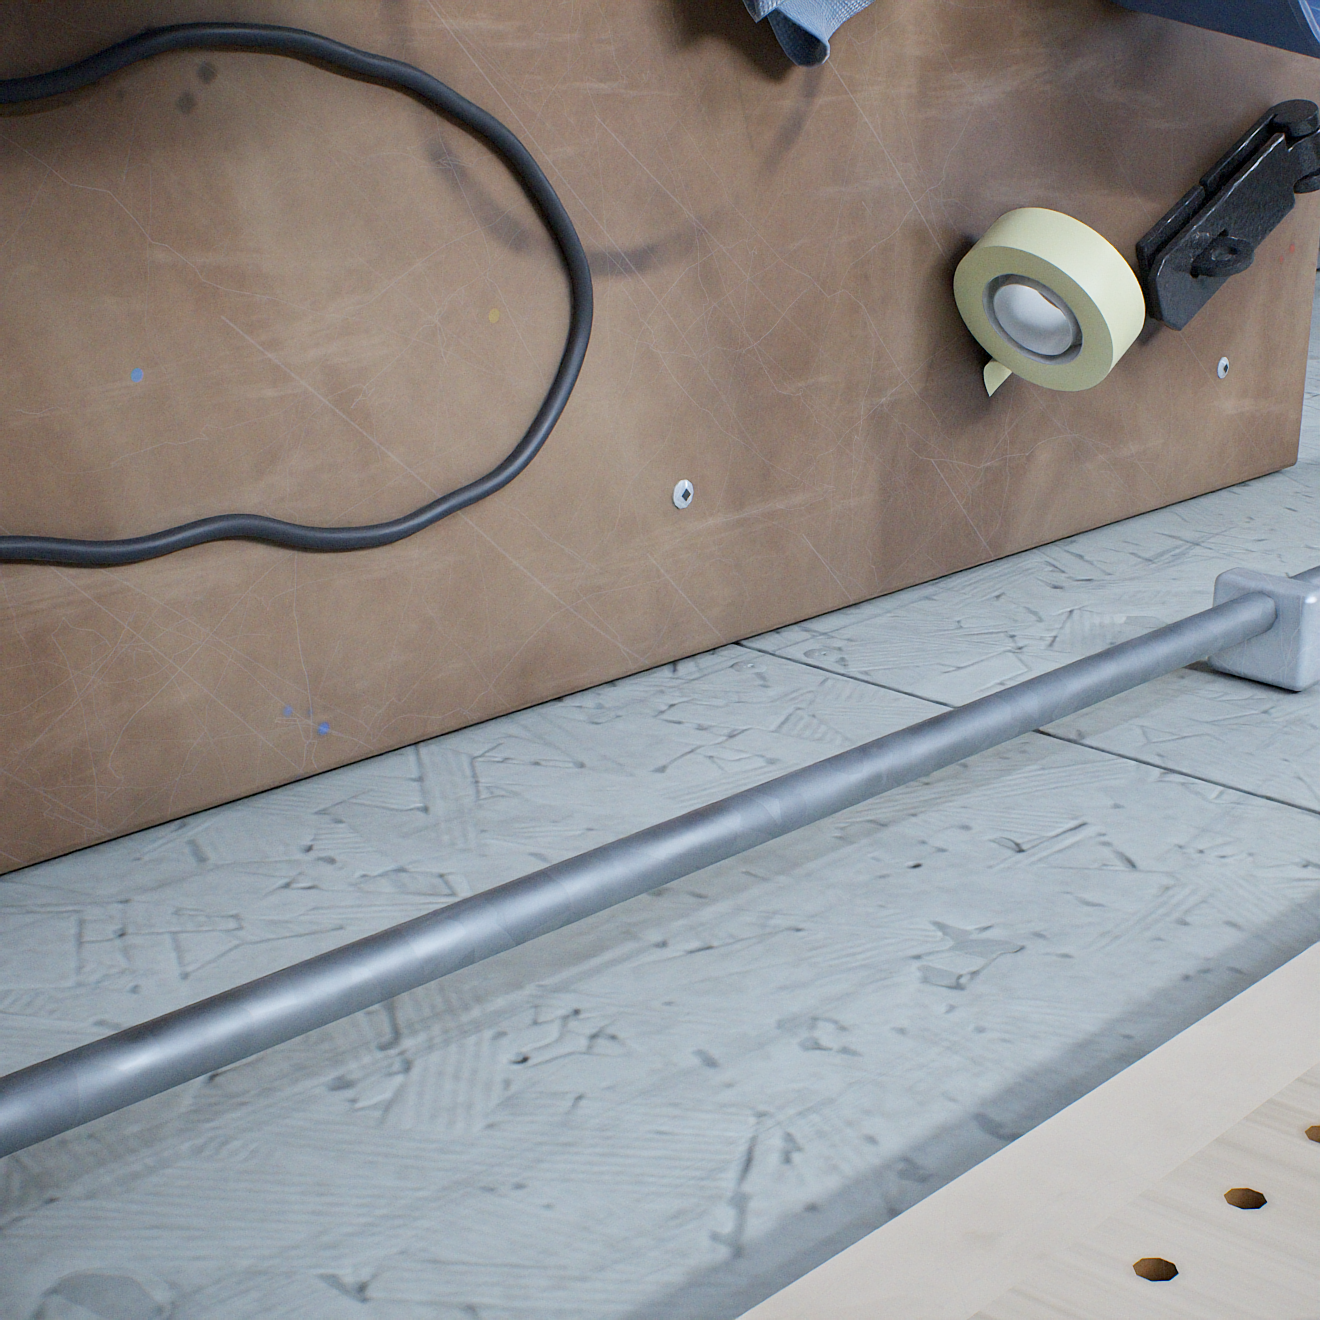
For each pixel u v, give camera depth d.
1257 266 0.858
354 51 0.501
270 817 0.529
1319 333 1.247
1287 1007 0.405
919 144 0.678
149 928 0.468
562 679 0.608
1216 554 0.795
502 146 0.545
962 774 0.580
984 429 0.738
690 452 0.628
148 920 0.472
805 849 0.529
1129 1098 0.371
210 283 0.491
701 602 0.646
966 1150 0.403
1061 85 0.730
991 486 0.748
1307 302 0.896
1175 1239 0.331
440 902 0.490
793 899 0.502
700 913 0.493
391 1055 0.424
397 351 0.538
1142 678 0.595
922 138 0.679
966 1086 0.426
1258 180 0.814
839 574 0.694
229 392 0.501
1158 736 0.614
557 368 0.581
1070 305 0.681
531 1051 0.429
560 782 0.560
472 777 0.560
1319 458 0.949
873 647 0.675
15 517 0.464
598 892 0.443
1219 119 0.812
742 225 0.624
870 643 0.678
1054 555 0.782
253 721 0.527
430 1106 0.407
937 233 0.695
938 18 0.672
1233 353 0.857
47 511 0.470
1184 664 0.613
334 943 0.468
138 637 0.496
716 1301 0.354
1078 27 0.730
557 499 0.591
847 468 0.686
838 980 0.465
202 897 0.485
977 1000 0.460
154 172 0.472
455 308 0.549
